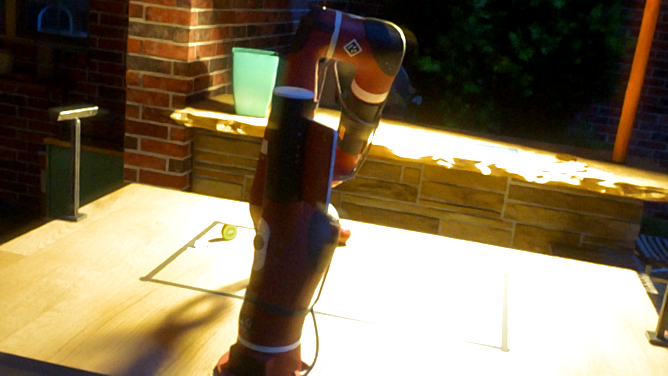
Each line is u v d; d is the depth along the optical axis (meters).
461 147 3.126
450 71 5.806
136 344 1.628
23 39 4.778
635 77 3.104
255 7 4.032
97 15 4.572
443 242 2.583
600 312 2.134
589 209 3.193
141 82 3.339
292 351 1.497
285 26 4.663
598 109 6.303
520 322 1.996
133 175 3.462
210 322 1.774
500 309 2.066
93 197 3.579
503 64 5.678
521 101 5.910
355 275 2.182
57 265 1.990
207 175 3.512
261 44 4.239
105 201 2.569
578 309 2.136
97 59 4.646
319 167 1.355
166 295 1.891
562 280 2.355
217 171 3.499
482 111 5.758
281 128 1.375
